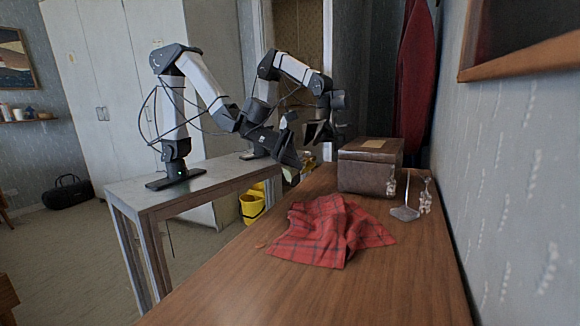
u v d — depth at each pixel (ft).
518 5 0.902
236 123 2.224
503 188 0.983
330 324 1.054
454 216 1.782
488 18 1.262
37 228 7.515
